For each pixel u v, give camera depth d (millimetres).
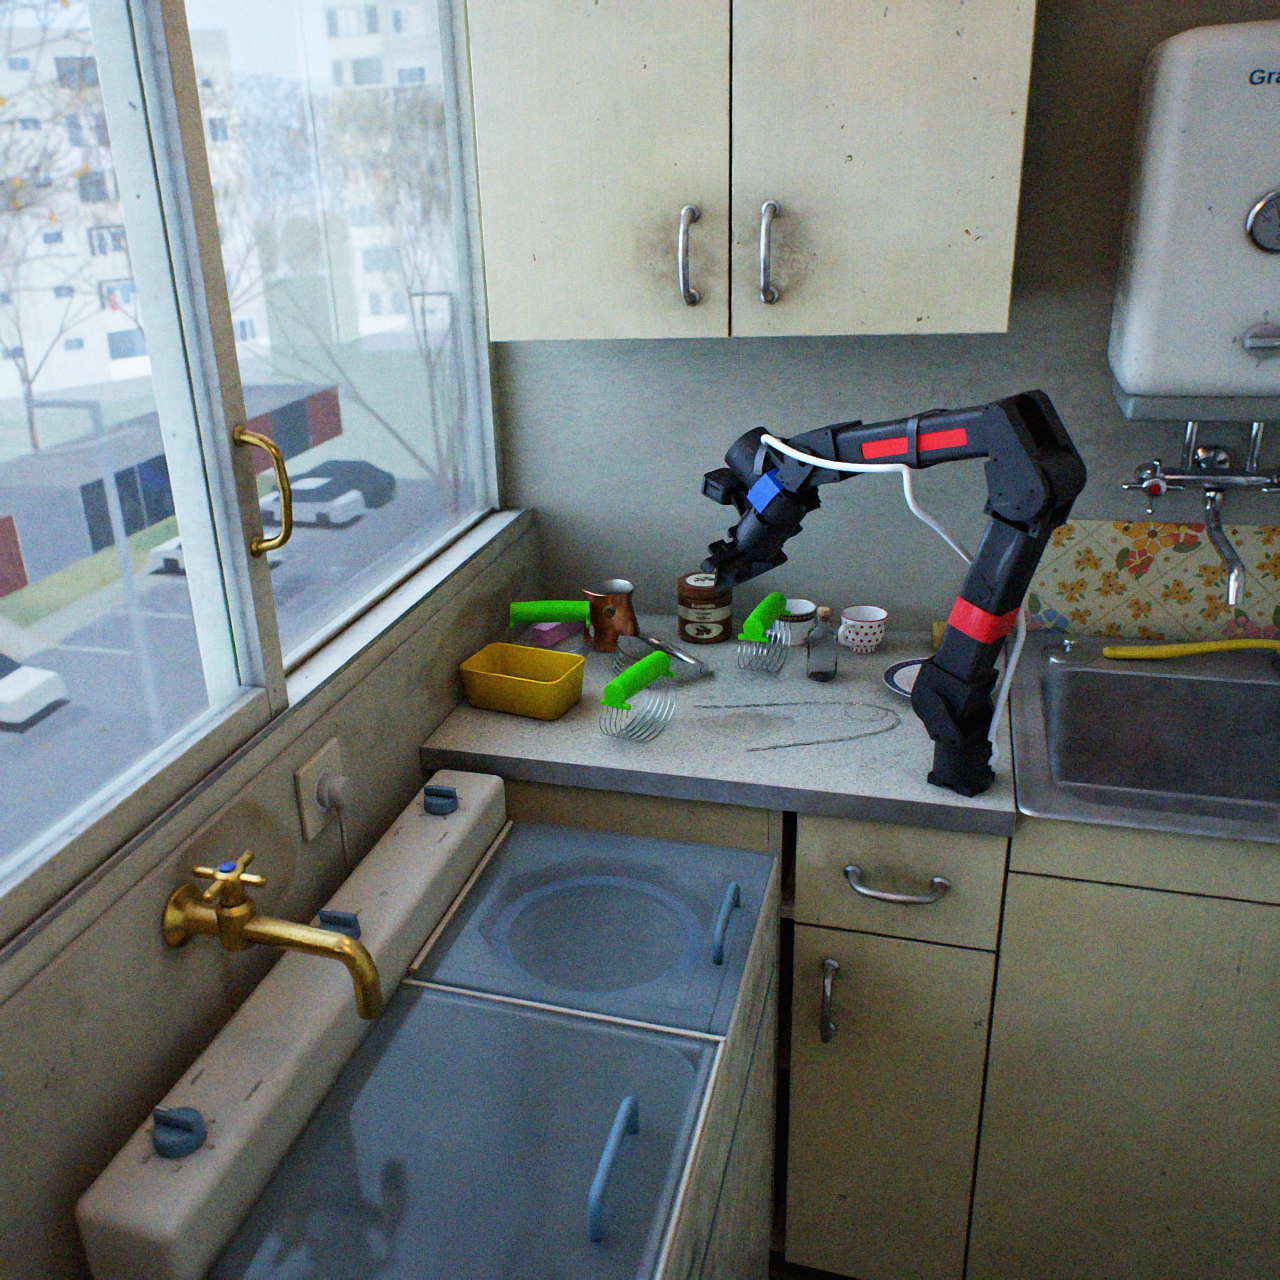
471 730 1538
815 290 1372
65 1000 907
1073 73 1437
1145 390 1373
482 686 1574
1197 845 1233
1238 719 1549
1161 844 1245
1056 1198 1453
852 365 1649
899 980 1414
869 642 1671
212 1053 1012
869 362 1640
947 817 1297
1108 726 1607
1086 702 1608
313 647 1367
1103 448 1580
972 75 1241
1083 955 1322
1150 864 1257
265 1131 954
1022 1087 1411
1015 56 1222
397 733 1444
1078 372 1556
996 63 1230
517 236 1467
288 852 1213
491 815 1406
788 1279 1721
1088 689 1602
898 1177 1522
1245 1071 1308
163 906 1018
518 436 1857
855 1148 1528
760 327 1408
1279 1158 1333
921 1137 1487
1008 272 1298
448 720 1570
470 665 1610
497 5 1374
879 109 1282
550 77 1384
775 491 1378
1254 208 1263
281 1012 1056
